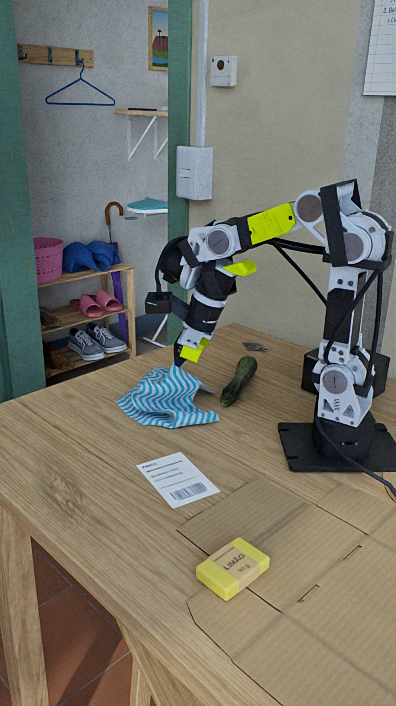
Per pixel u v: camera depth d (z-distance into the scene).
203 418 0.961
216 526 0.734
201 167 1.346
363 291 0.751
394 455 0.878
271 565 0.674
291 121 1.186
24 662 1.093
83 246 2.955
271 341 1.328
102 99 2.963
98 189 3.104
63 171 2.924
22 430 0.943
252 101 1.242
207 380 1.131
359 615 0.610
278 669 0.549
